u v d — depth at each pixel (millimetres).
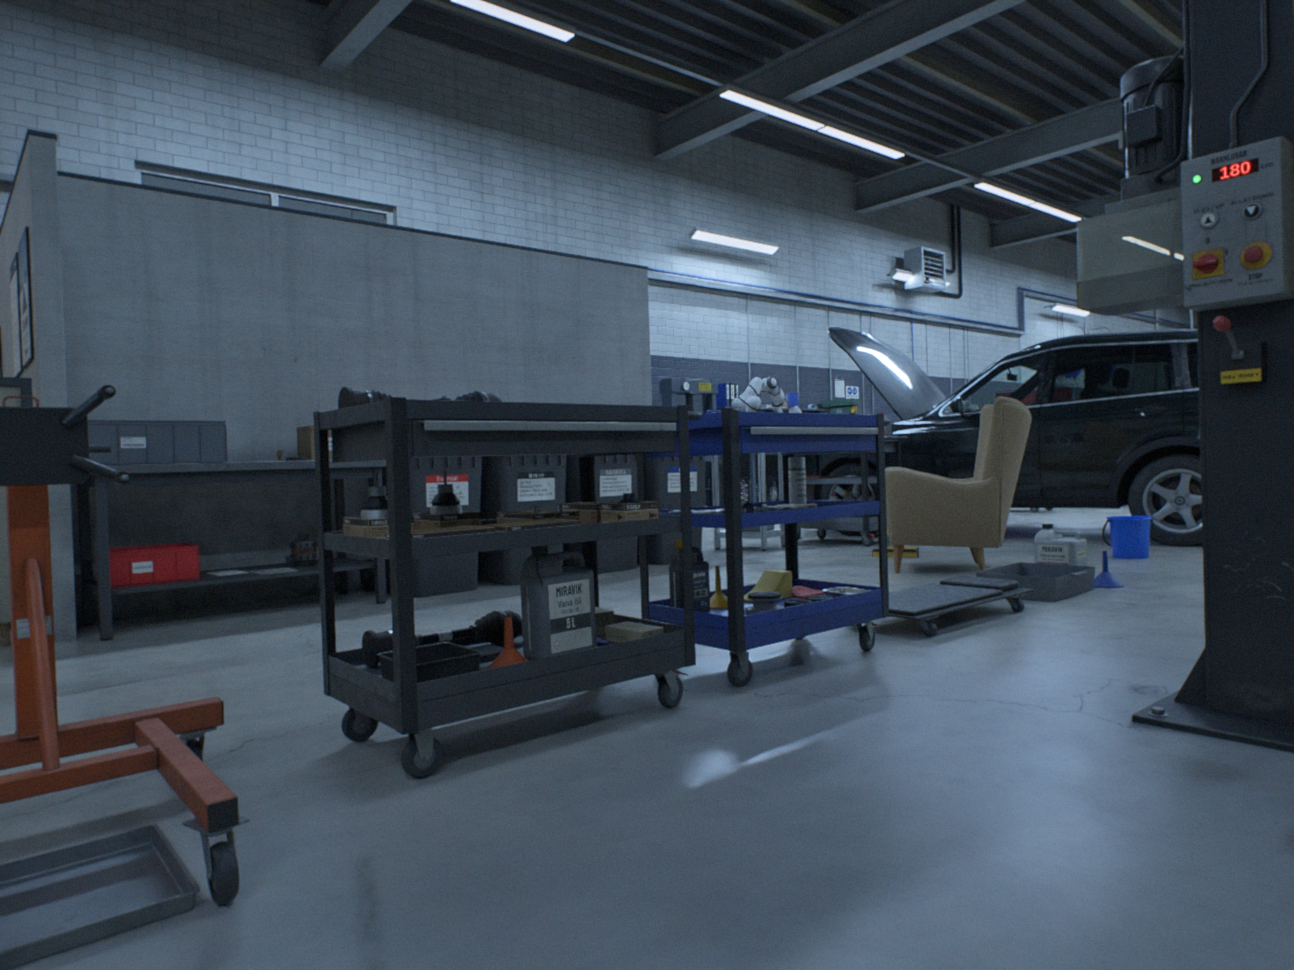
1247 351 2155
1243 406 2208
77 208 4444
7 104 6352
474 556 5158
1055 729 2230
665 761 2084
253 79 7463
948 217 14692
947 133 11416
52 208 3921
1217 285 2157
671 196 10594
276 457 5066
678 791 1891
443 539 2007
